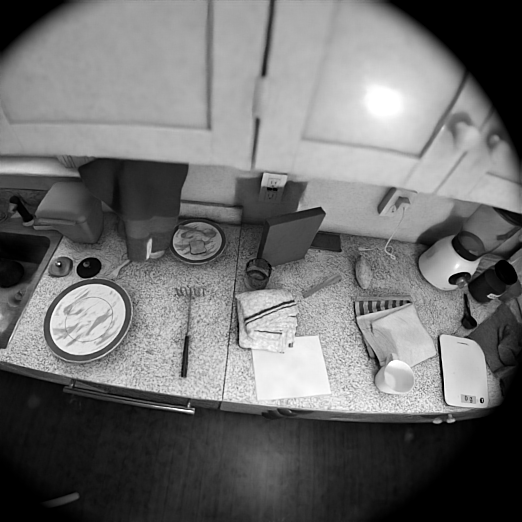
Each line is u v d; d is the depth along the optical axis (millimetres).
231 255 926
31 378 1484
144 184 571
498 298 860
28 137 410
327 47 277
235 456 1328
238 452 1339
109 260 896
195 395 679
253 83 317
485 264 948
